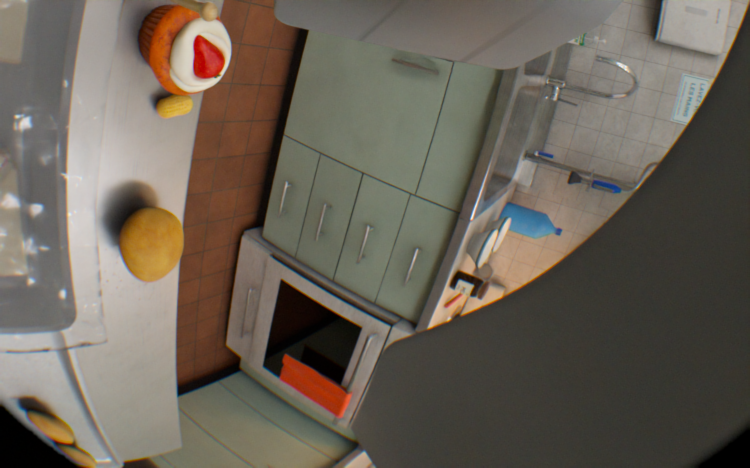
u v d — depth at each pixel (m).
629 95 1.562
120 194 0.334
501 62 0.106
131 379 0.325
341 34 0.087
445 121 1.444
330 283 1.523
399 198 1.471
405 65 1.501
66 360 0.242
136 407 0.321
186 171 0.401
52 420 0.160
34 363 0.205
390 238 1.459
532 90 1.747
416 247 1.407
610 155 1.656
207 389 1.456
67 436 0.153
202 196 1.553
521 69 1.352
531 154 1.765
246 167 1.744
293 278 1.534
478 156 1.370
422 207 1.426
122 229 0.316
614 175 1.630
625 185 1.543
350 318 1.388
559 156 1.763
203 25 0.322
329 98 1.672
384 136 1.539
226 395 1.463
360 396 1.293
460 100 1.432
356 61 1.642
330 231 1.577
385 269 1.444
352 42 1.663
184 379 1.483
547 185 1.762
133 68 0.338
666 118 1.566
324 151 1.646
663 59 1.616
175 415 0.381
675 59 1.590
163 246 0.325
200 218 1.553
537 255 1.711
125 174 0.338
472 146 1.385
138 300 0.349
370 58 1.616
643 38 1.674
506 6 0.085
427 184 1.433
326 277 1.562
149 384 0.349
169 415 0.370
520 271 1.729
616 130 1.665
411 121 1.501
